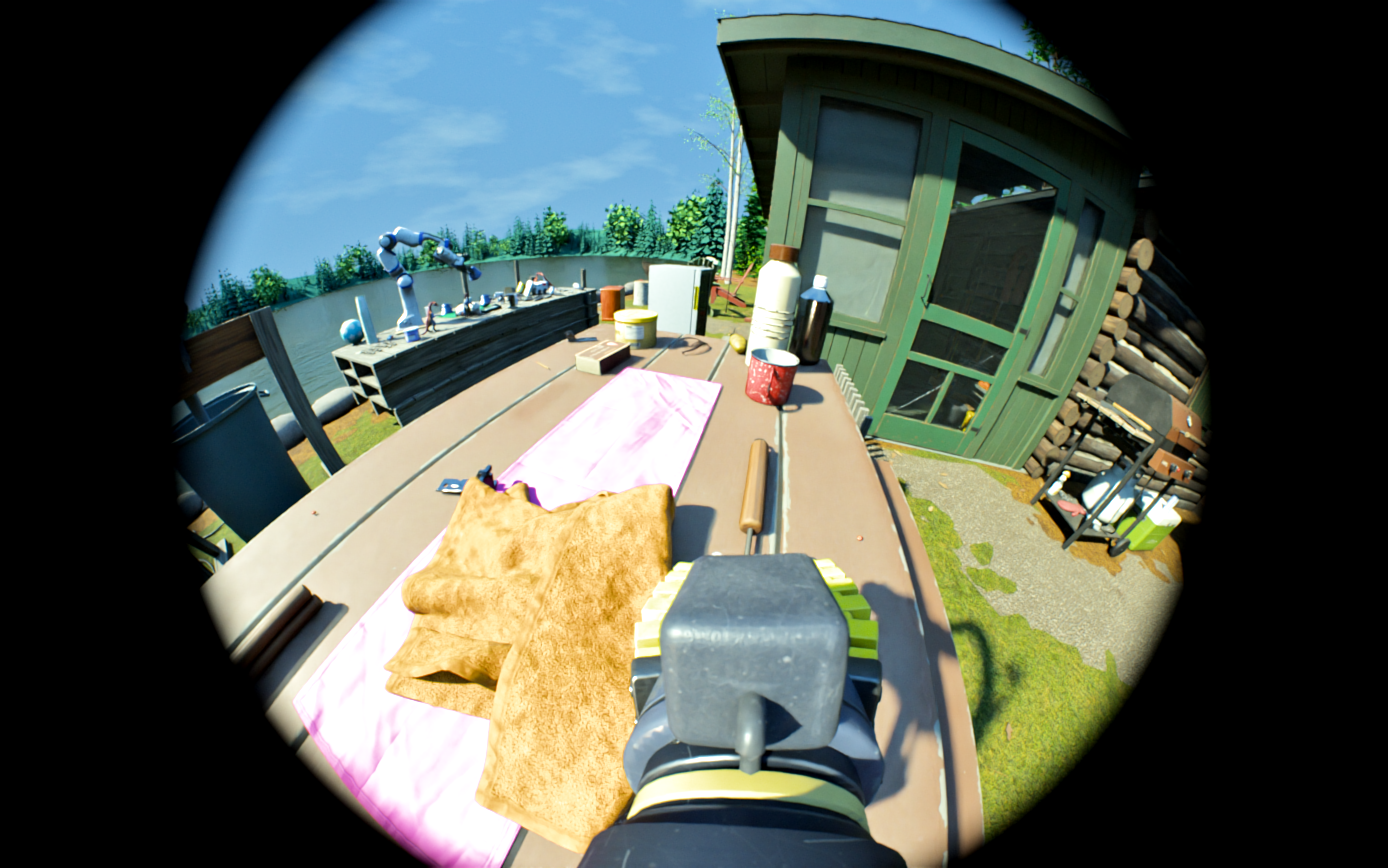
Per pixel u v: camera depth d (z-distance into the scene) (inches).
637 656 2.35
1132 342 31.62
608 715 4.34
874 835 2.13
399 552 7.23
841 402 20.82
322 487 8.22
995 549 37.54
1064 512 36.96
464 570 7.17
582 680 4.85
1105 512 29.54
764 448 13.45
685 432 15.49
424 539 8.00
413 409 51.71
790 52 29.29
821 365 27.88
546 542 7.57
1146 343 28.68
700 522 10.67
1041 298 38.63
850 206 46.03
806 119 39.06
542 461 12.43
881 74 29.76
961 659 22.91
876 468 32.41
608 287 147.81
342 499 8.13
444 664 3.97
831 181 44.78
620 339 26.55
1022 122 22.89
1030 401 50.62
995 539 39.56
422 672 3.80
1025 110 21.04
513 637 5.73
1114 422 27.40
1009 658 20.68
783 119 40.11
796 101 37.36
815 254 53.49
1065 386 43.99
